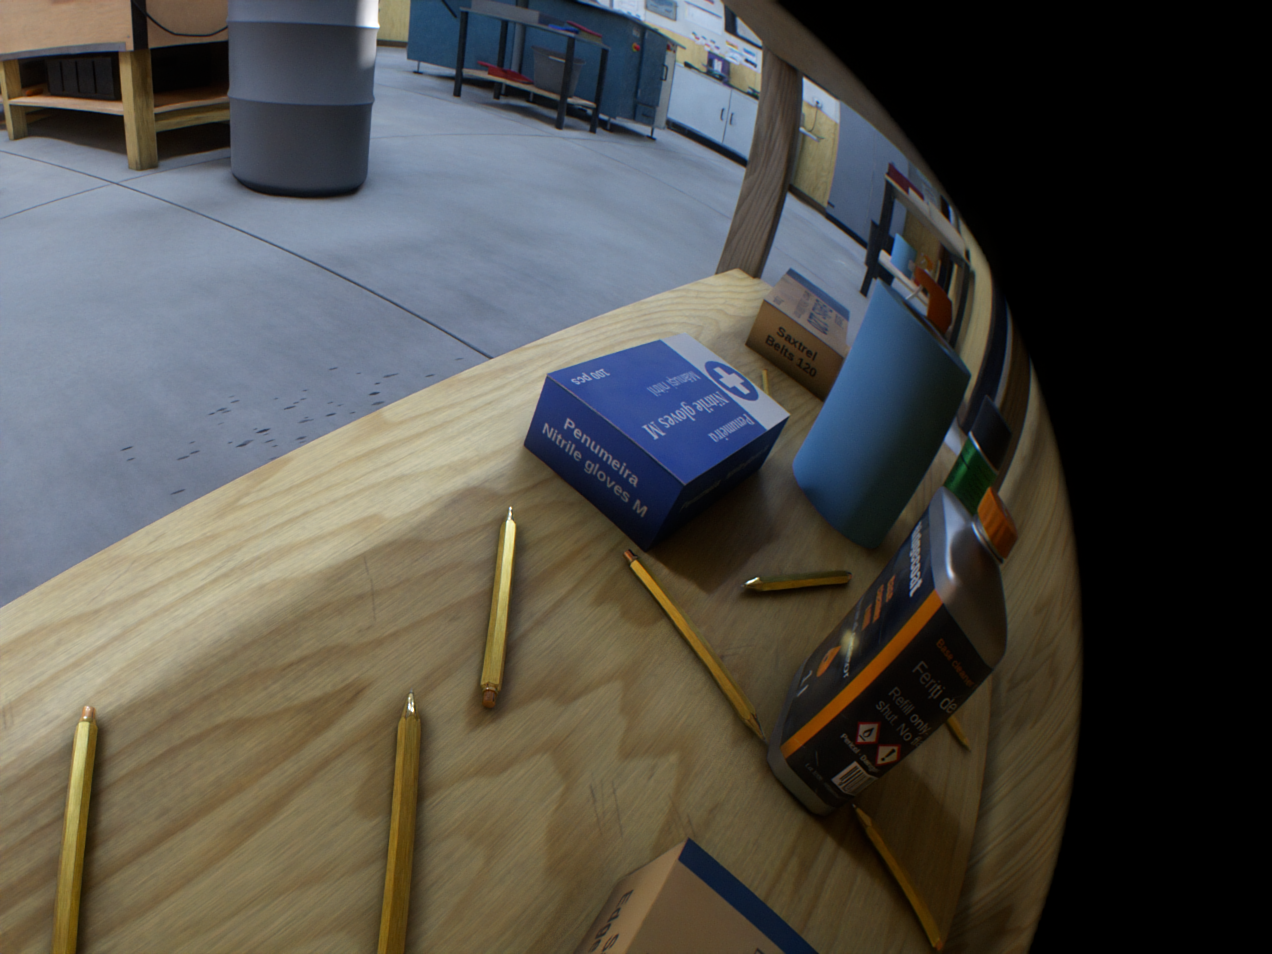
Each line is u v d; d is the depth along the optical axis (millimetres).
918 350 248
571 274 1074
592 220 1322
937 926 215
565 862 272
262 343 866
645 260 1188
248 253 1056
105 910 264
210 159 1469
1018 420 330
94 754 300
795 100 418
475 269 1046
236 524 387
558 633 343
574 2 1947
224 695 323
